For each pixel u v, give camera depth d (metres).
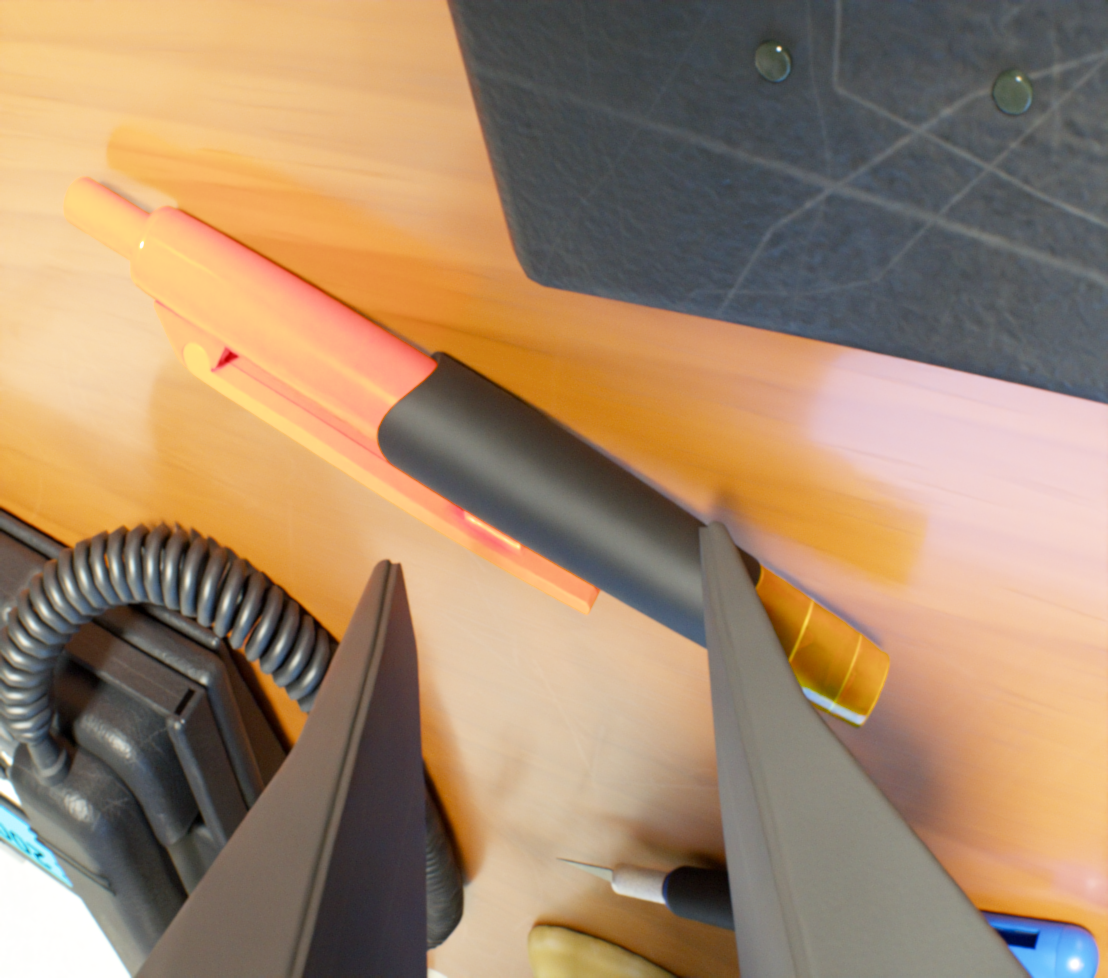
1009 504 0.130
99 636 0.292
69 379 0.232
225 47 0.136
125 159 0.164
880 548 0.147
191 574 0.244
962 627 0.151
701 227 0.089
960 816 0.188
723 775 0.127
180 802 0.304
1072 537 0.128
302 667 0.253
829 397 0.132
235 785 0.312
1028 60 0.067
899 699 0.171
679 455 0.153
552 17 0.082
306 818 0.105
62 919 0.599
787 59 0.075
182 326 0.166
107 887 0.299
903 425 0.129
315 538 0.228
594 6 0.080
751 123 0.080
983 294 0.080
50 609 0.249
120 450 0.246
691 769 0.223
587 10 0.080
